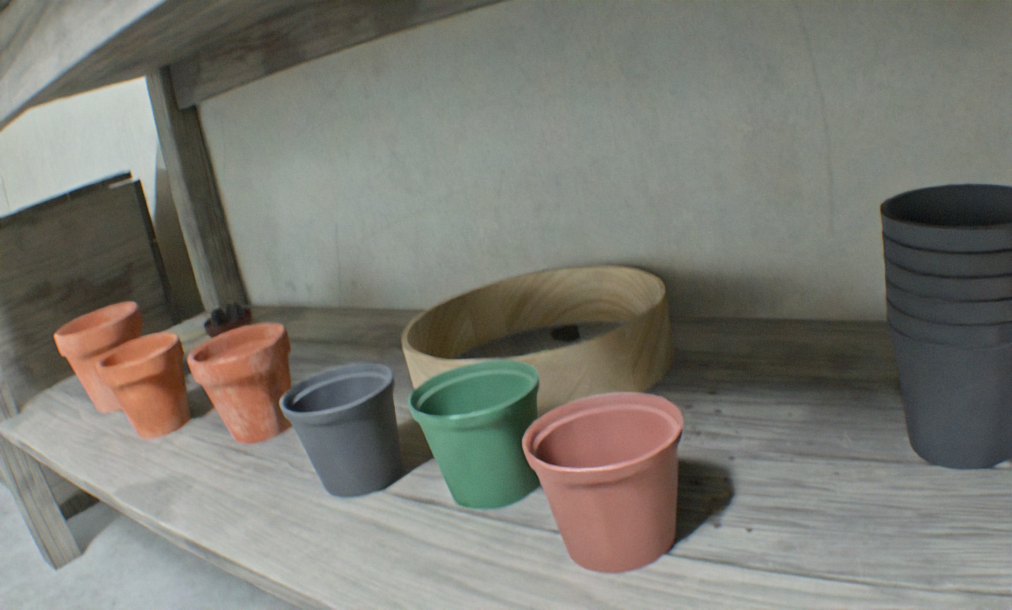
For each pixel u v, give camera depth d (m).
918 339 0.490
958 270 0.443
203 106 1.446
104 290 1.463
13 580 1.187
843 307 0.852
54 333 1.370
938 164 0.722
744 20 0.797
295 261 1.436
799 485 0.554
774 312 0.911
